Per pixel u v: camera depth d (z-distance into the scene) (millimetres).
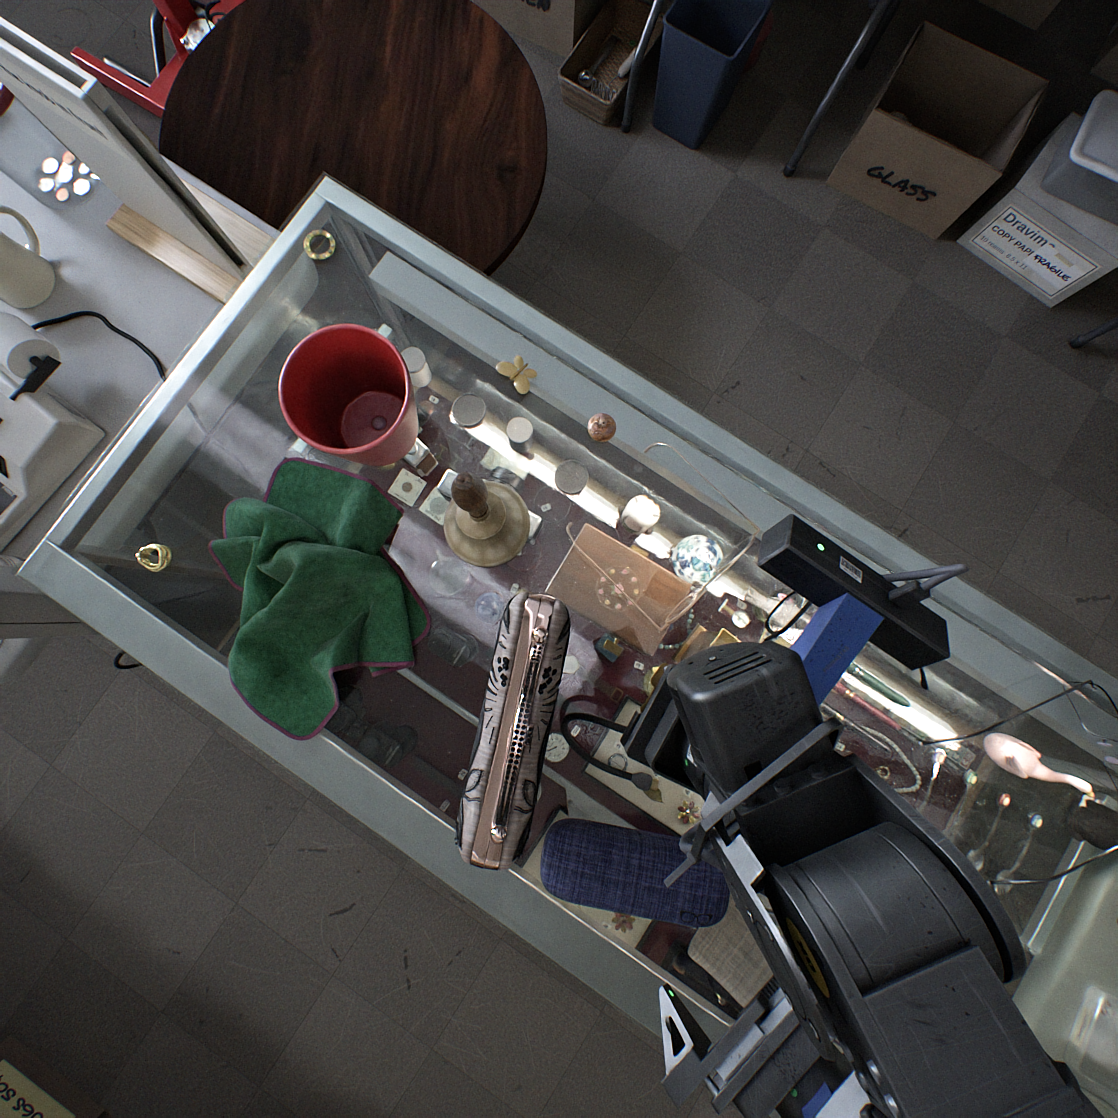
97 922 1387
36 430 696
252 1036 1358
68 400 775
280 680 496
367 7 1179
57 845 1407
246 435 1533
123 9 1685
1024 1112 160
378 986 1372
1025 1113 160
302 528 485
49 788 1423
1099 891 710
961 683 1462
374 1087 1346
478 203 1128
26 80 544
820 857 217
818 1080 348
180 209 632
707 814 255
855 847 214
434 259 561
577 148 1637
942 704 1455
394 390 523
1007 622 540
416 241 563
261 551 478
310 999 1368
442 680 939
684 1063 372
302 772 503
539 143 1143
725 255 1599
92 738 1438
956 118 1569
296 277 797
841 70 1353
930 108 1580
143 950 1380
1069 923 718
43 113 616
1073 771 784
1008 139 1437
